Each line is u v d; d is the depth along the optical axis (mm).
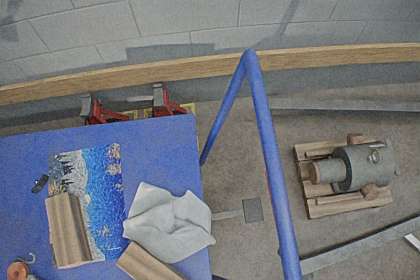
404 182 1479
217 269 1355
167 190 991
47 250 917
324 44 1300
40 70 1234
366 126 1618
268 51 1302
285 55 1317
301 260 1207
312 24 1165
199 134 1631
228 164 1559
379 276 1298
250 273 1342
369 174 1201
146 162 1032
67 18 983
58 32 1040
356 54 1350
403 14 1120
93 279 880
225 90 1612
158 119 1096
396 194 1456
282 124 1639
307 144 1493
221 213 1219
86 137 1077
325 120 1640
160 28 1107
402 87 1715
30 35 1024
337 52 1325
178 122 1089
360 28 1204
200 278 878
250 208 1176
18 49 1081
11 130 1682
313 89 1703
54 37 1060
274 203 492
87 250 889
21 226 950
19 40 1036
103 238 932
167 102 1377
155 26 1093
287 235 463
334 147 1481
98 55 1205
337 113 1513
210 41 1214
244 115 1668
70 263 818
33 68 1212
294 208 1456
